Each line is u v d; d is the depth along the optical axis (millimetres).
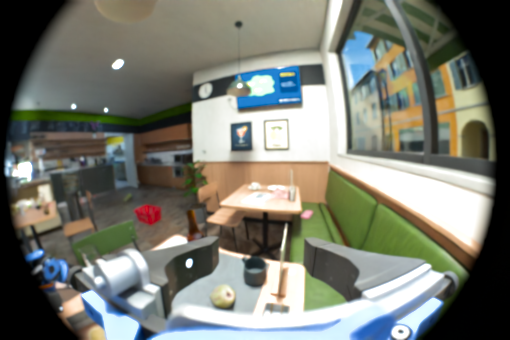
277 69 1711
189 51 1664
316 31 1288
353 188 916
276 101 1836
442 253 140
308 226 1216
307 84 1755
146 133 4783
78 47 709
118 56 1273
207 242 95
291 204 1107
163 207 2727
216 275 428
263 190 1542
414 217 314
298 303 298
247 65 1984
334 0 670
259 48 1753
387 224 451
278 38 1513
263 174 2095
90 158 3012
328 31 1080
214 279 408
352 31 923
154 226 1923
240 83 1224
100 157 3257
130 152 4164
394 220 414
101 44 905
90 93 1871
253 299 328
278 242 1590
